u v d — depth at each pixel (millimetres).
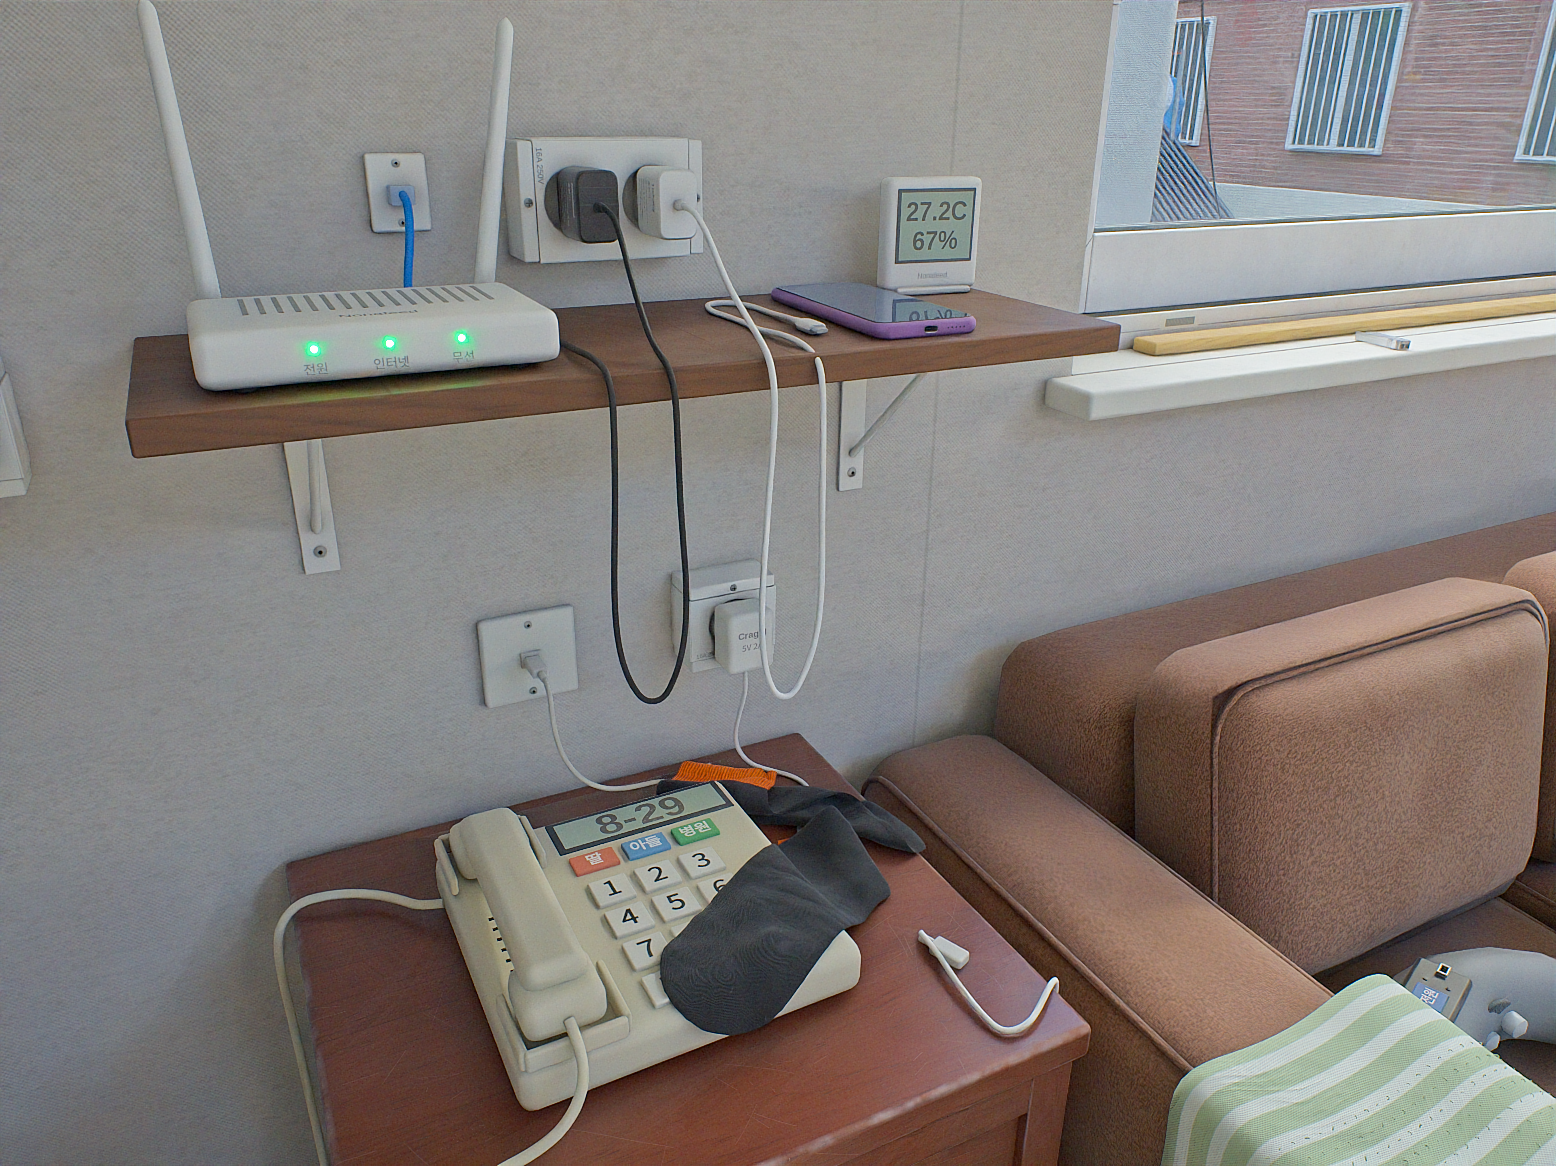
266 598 730
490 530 783
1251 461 1117
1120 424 1019
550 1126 591
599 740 885
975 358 672
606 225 663
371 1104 602
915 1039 648
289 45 628
